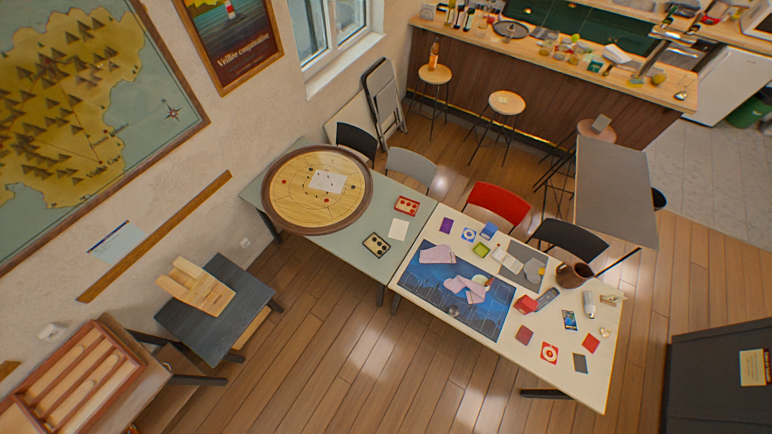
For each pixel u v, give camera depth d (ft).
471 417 6.264
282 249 8.323
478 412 6.315
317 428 6.118
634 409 6.371
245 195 6.335
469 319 5.006
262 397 6.398
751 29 9.391
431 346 7.016
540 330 4.931
